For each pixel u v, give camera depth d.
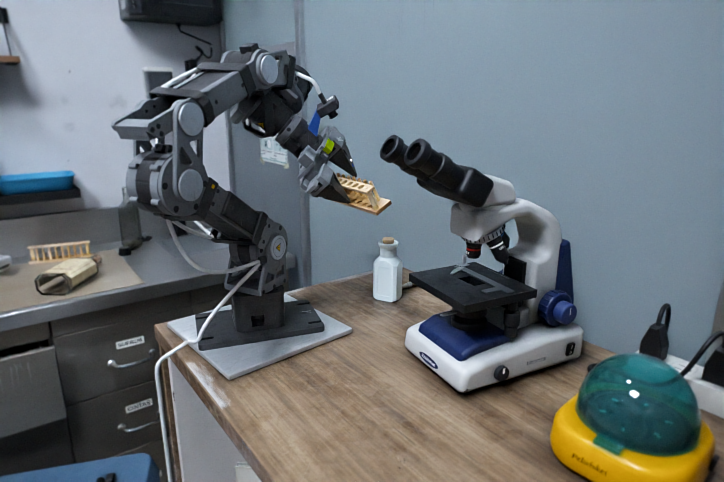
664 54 0.721
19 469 1.361
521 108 0.925
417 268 1.235
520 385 0.732
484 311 0.747
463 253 1.102
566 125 0.859
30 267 1.571
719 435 0.626
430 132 1.122
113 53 1.728
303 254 1.664
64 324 1.346
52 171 1.693
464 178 0.639
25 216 1.672
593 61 0.804
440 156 0.621
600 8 0.782
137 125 0.606
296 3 1.447
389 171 1.260
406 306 1.005
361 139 1.332
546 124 0.889
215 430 1.017
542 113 0.892
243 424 0.645
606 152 0.811
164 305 1.497
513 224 0.982
